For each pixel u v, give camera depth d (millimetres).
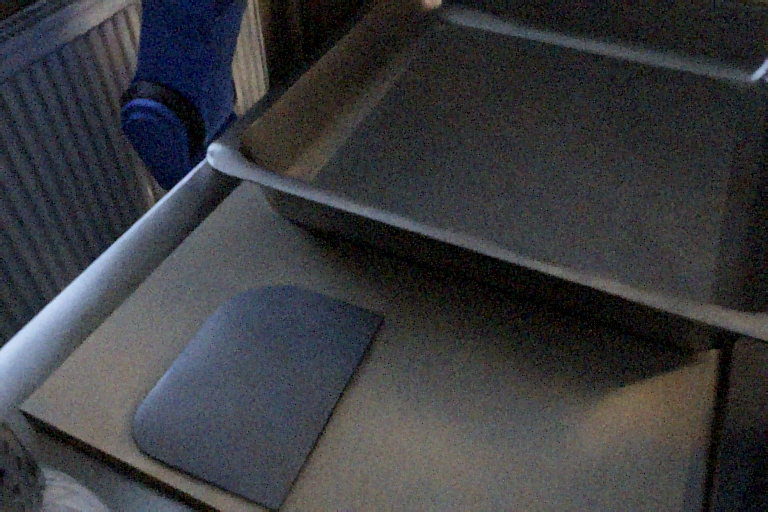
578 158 463
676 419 324
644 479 302
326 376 337
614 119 496
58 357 363
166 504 306
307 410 324
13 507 236
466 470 305
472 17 601
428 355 350
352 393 333
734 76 534
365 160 460
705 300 373
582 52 566
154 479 303
